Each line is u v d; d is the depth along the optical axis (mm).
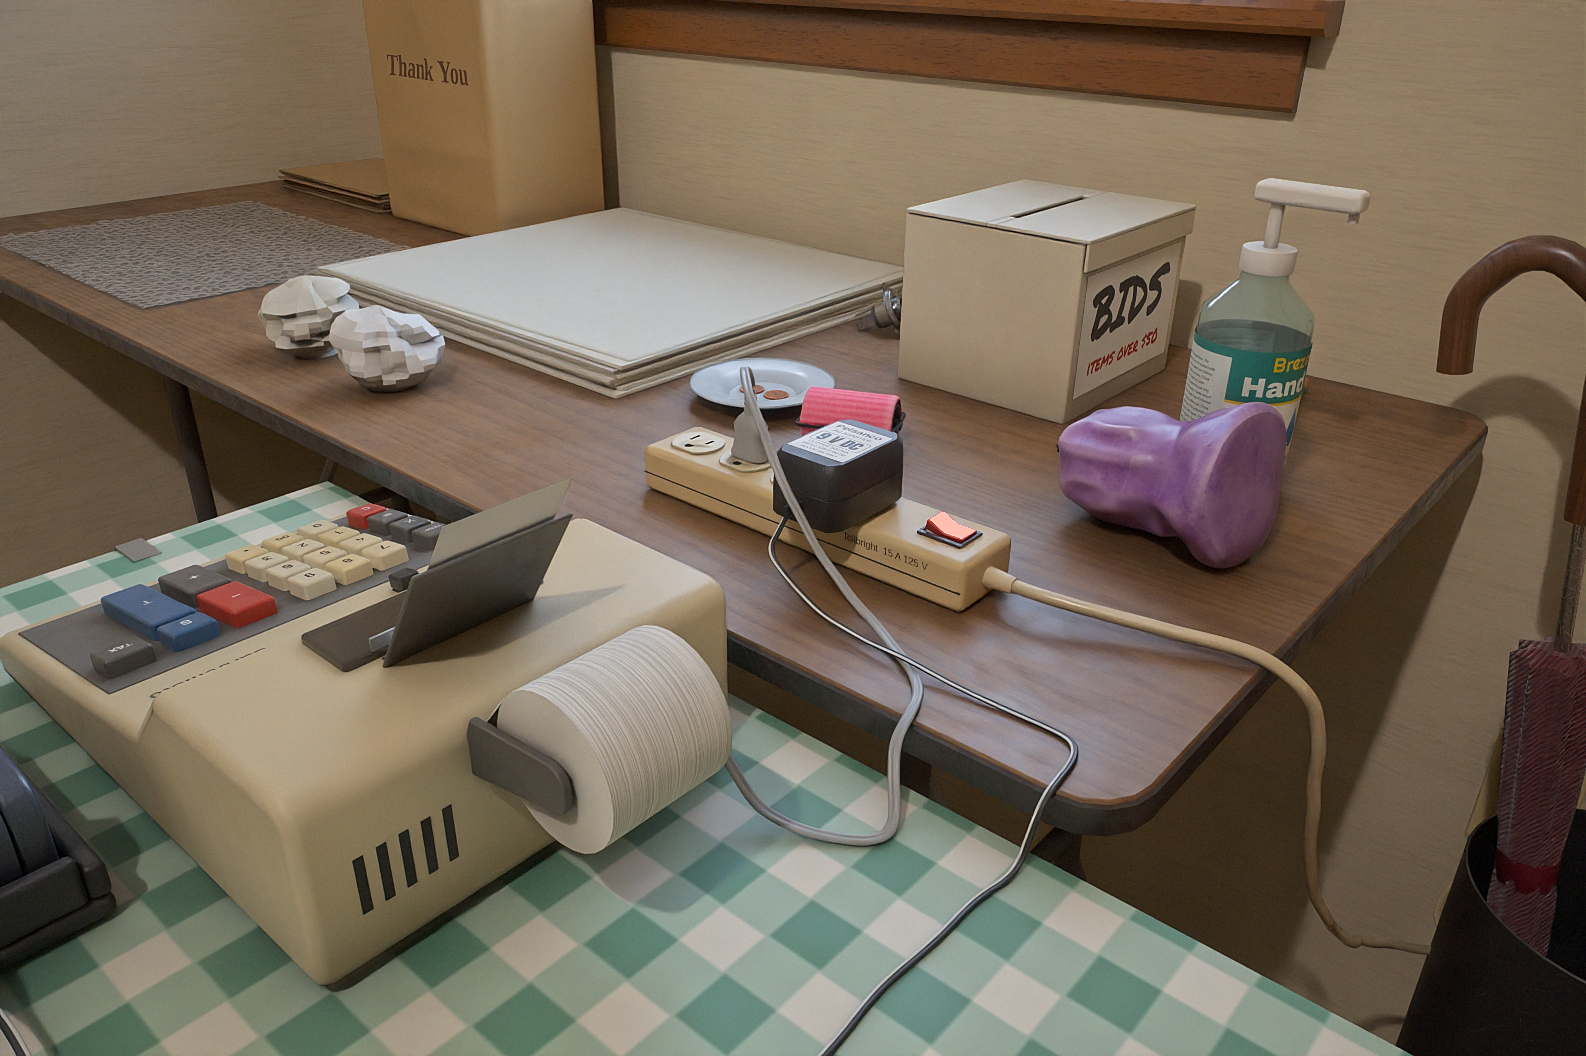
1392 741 1045
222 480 1742
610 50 1394
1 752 438
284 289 958
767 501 675
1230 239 990
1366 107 890
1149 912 1294
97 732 502
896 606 619
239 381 912
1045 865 487
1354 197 650
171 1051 401
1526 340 872
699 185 1372
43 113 1429
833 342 1022
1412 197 890
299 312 935
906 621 605
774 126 1270
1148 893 1286
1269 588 642
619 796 390
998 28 1052
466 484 748
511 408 868
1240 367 699
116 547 723
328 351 970
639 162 1425
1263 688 577
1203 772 1187
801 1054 403
